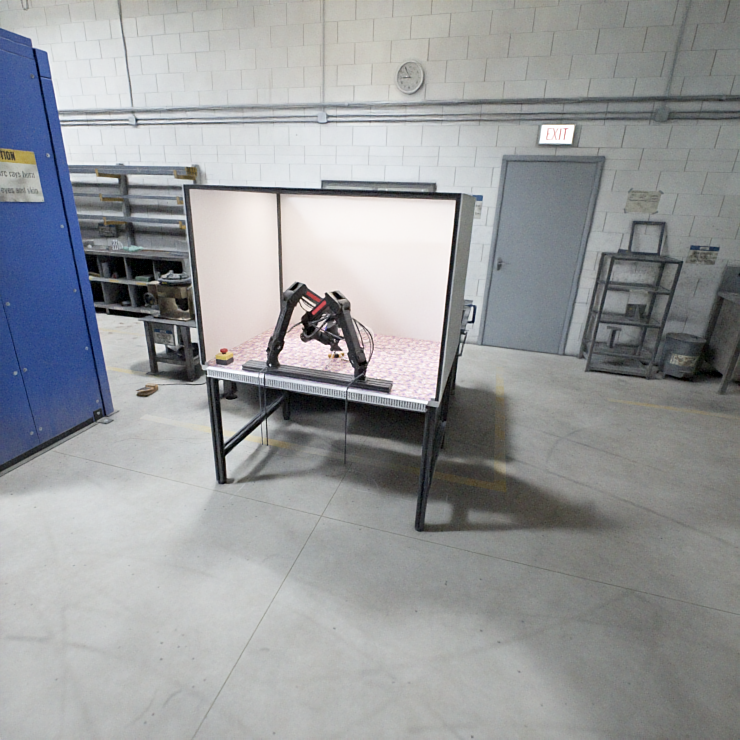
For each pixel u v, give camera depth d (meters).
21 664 1.565
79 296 2.978
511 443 3.176
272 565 2.039
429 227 2.649
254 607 1.826
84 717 1.415
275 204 2.847
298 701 1.488
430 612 1.835
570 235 4.697
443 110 4.644
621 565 2.116
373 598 1.890
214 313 2.371
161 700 1.474
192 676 1.552
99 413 3.254
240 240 2.515
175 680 1.537
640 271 4.620
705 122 4.056
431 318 2.836
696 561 2.156
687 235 4.393
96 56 5.552
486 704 1.501
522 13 4.174
